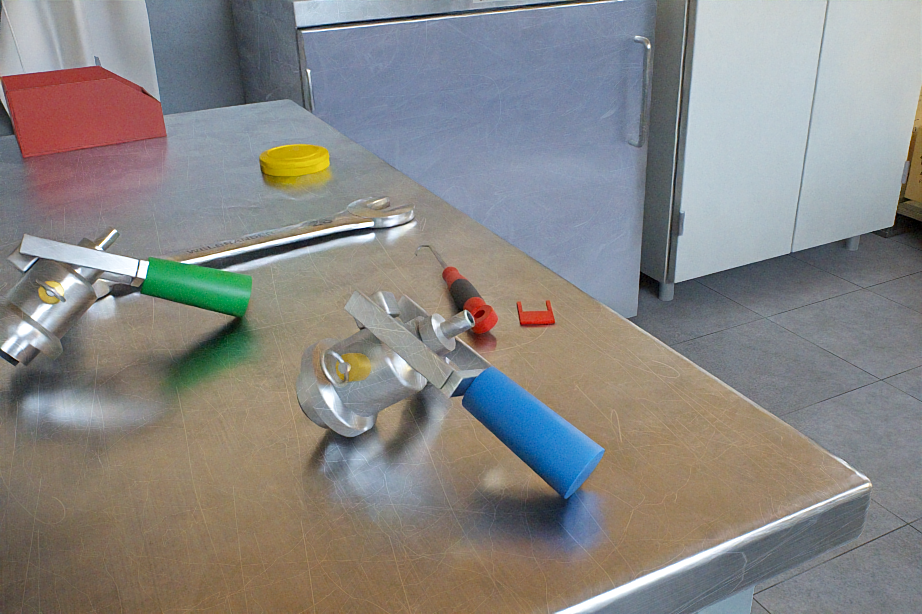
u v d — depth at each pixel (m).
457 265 0.658
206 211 0.790
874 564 1.580
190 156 0.959
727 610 0.441
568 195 2.149
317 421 0.446
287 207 0.793
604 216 2.226
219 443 0.454
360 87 1.801
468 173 1.997
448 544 0.379
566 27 1.964
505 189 2.059
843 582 1.543
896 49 2.505
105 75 1.078
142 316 0.596
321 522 0.395
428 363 0.404
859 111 2.535
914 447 1.898
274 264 0.672
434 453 0.440
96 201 0.826
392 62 1.812
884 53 2.489
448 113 1.915
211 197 0.826
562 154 2.093
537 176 2.085
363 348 0.427
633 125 2.155
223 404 0.489
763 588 1.536
